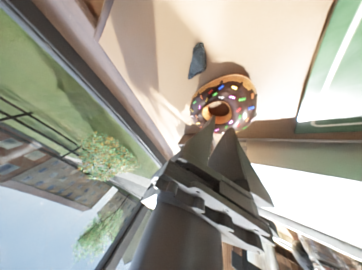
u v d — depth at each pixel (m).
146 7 0.143
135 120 0.594
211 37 0.130
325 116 0.132
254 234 0.064
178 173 0.058
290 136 0.163
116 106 0.528
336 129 0.137
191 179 0.060
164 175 0.055
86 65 0.462
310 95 0.125
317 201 0.161
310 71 0.116
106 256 0.506
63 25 0.395
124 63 0.211
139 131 0.616
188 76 0.159
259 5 0.107
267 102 0.146
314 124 0.140
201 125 0.177
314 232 0.205
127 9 0.155
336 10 0.095
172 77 0.181
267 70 0.128
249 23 0.114
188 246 0.056
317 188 0.147
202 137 0.079
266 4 0.105
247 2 0.108
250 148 0.172
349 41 0.100
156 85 0.208
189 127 0.243
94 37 0.208
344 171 0.119
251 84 0.123
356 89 0.114
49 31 0.406
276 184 0.173
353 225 0.163
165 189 0.057
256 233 0.063
